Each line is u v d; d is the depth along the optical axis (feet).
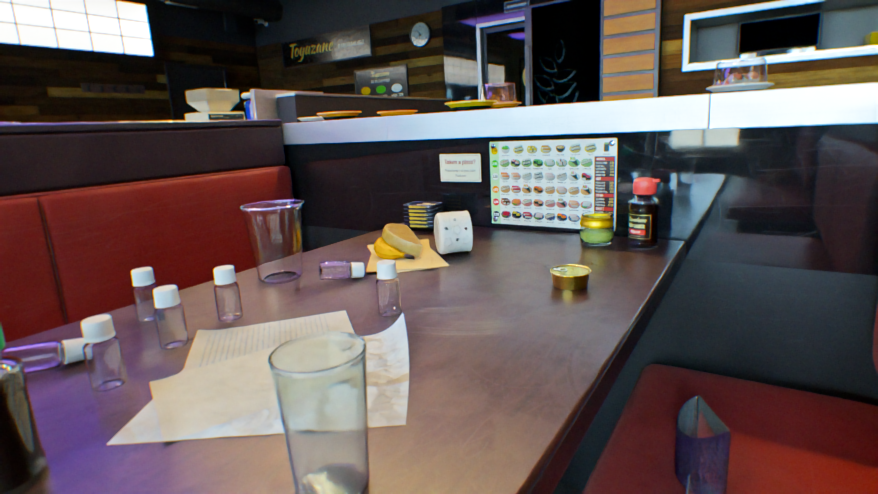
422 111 10.003
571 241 3.806
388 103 9.095
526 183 4.231
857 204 3.112
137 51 20.191
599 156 3.863
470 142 4.472
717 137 3.443
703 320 3.737
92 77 19.069
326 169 5.489
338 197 5.477
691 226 3.645
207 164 4.883
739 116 3.294
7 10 16.684
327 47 22.462
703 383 3.453
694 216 3.620
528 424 1.518
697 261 3.677
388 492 1.262
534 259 3.355
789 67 11.007
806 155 3.199
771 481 2.504
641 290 2.647
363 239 4.249
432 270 3.217
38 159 3.743
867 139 3.025
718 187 3.501
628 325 2.212
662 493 2.459
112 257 4.109
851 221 3.145
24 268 3.618
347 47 21.860
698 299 3.726
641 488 2.500
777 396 3.252
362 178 5.237
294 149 5.693
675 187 3.649
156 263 4.416
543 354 1.972
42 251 3.707
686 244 3.687
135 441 1.529
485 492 1.245
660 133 3.630
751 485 2.484
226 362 2.028
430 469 1.340
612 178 3.844
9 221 3.533
